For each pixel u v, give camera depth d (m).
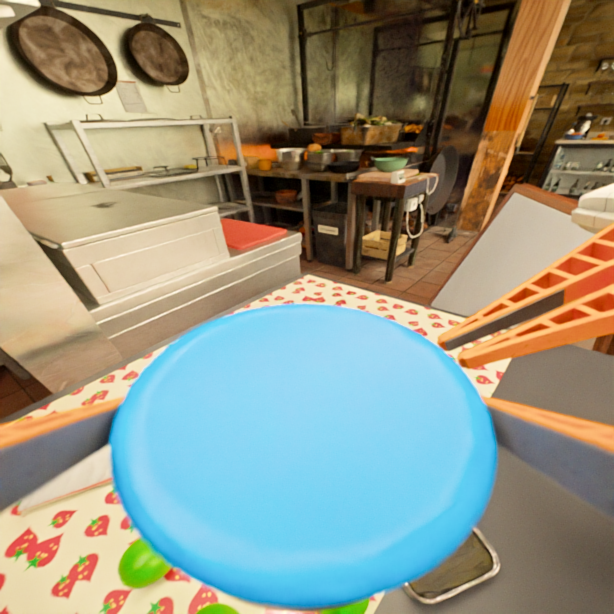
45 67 1.664
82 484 0.431
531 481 0.430
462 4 2.010
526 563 0.352
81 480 0.438
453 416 0.077
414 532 0.057
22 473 0.054
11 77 1.635
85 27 1.711
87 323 0.688
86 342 0.704
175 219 0.766
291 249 1.126
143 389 0.081
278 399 0.080
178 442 0.070
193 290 0.879
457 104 2.836
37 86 1.718
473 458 0.068
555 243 0.924
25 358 0.626
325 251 2.684
